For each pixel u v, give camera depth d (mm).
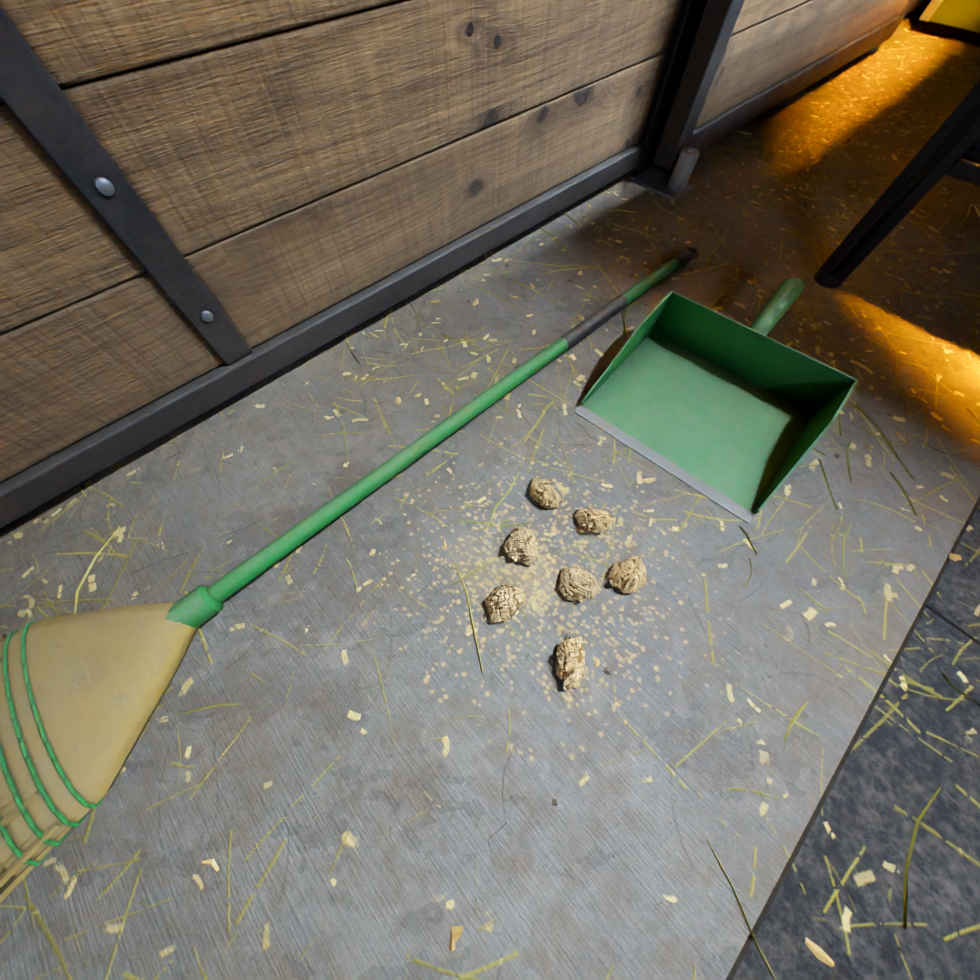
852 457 509
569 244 728
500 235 674
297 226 452
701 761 356
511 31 472
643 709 375
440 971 295
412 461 482
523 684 385
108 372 420
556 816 337
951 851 327
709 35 626
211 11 305
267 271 463
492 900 313
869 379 572
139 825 334
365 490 454
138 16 284
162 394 474
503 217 663
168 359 453
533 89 545
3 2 246
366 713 373
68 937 303
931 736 365
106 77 295
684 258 673
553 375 575
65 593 426
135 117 315
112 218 340
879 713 374
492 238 665
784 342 608
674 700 379
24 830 300
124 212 342
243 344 496
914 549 451
